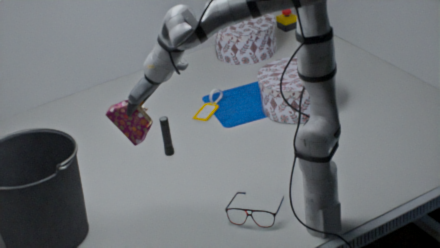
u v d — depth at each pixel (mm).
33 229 2084
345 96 2760
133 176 2475
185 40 1778
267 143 2553
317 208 2070
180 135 2657
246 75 2979
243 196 2320
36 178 2311
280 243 2116
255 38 3000
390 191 2257
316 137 1955
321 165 1993
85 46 2959
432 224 2983
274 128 2628
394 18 2814
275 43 3105
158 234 2208
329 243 2097
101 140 2687
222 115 2735
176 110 2807
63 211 2102
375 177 2325
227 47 3040
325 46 1855
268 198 2297
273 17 3094
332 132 1981
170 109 2818
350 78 2869
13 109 2912
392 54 2903
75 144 2151
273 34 3070
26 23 2802
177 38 1786
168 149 2540
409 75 2841
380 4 2858
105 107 2887
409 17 2736
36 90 2929
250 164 2460
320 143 1957
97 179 2482
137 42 3065
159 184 2421
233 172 2433
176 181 2425
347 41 3139
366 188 2284
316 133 1954
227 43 3030
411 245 3229
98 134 2724
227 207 2212
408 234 3292
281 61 2747
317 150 1970
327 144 1960
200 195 2348
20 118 2891
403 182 2287
